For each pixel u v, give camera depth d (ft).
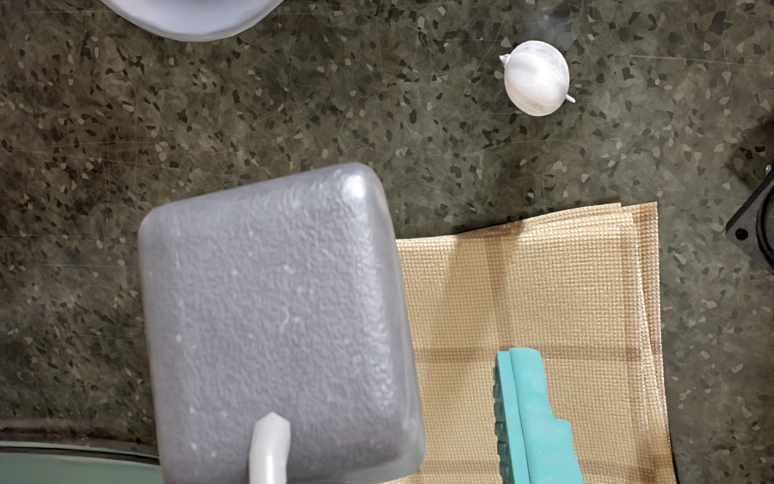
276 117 1.429
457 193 1.417
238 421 0.345
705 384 1.463
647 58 1.274
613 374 1.468
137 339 1.667
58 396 1.765
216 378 0.347
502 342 1.492
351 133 1.413
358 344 0.346
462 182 1.408
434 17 1.313
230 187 1.497
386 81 1.367
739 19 1.228
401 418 0.344
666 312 1.426
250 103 1.428
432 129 1.383
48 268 1.643
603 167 1.352
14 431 1.829
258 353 0.348
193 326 0.351
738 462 1.509
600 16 1.264
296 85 1.400
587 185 1.368
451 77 1.344
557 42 1.291
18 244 1.635
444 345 1.517
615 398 1.485
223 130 1.457
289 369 0.346
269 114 1.429
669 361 1.460
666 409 1.497
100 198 1.559
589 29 1.274
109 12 1.415
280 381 0.346
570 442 0.823
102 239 1.593
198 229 0.357
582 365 1.474
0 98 1.519
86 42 1.444
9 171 1.575
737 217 1.269
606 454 1.535
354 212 0.354
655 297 1.416
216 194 0.363
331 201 0.355
